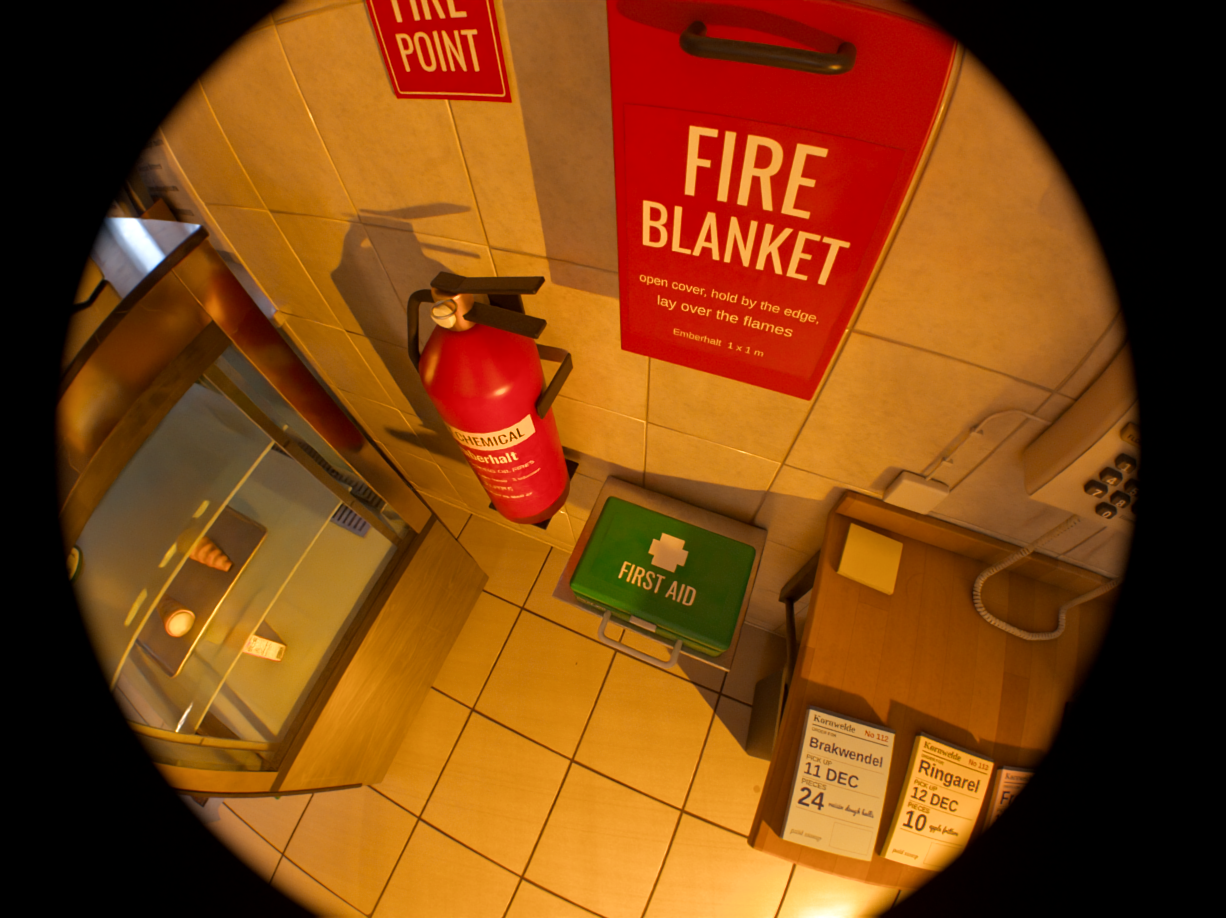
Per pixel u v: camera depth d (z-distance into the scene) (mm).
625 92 274
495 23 323
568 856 1038
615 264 485
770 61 203
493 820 1088
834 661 560
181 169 631
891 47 197
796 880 968
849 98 227
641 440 747
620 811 1085
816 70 198
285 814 1096
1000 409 423
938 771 470
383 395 1038
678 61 248
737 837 1034
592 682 1253
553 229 479
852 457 575
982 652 544
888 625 576
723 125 268
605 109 357
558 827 1074
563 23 312
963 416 450
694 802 1084
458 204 500
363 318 791
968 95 244
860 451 560
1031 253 302
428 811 1103
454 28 336
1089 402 343
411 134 445
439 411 579
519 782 1133
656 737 1171
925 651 554
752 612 1223
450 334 510
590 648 1300
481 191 474
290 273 765
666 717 1194
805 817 464
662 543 723
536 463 680
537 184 441
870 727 505
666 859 1022
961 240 322
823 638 576
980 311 358
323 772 864
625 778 1125
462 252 561
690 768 1126
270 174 572
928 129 221
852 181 262
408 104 417
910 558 619
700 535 726
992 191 284
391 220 562
